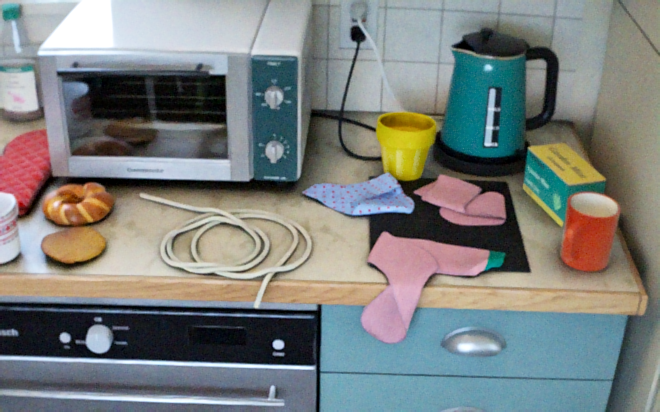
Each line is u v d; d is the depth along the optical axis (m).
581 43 1.843
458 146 1.725
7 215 1.421
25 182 1.615
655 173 1.513
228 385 1.575
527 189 1.680
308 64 1.698
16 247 1.463
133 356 1.538
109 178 1.687
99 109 1.655
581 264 1.482
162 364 1.552
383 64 1.877
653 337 1.513
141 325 1.502
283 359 1.537
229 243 1.521
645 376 1.548
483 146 1.704
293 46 1.526
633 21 1.630
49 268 1.454
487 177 1.725
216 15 1.647
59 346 1.528
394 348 1.541
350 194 1.648
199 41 1.539
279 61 1.509
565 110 1.925
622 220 1.701
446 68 1.879
